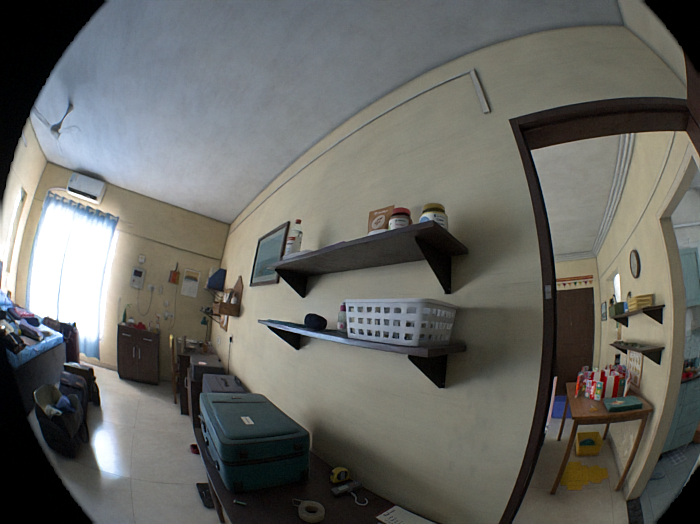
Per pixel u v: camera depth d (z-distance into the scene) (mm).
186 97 1048
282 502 488
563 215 2257
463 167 767
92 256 1626
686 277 721
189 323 2903
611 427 1277
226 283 2795
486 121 728
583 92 441
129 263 2202
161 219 2629
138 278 2256
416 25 736
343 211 1203
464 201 740
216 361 2029
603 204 1781
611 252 2086
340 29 785
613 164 1198
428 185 860
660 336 723
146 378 1971
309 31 782
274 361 1376
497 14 549
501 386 525
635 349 904
